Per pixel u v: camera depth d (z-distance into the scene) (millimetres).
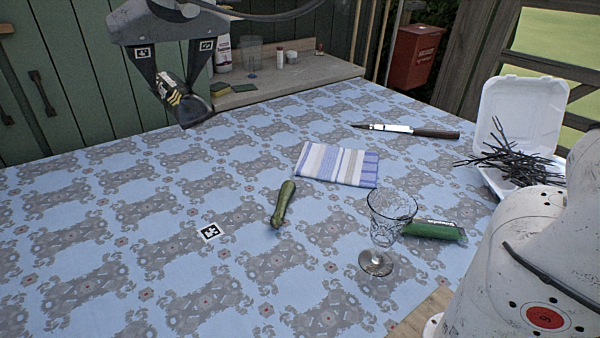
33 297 589
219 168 932
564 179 889
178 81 507
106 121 1093
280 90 1495
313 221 774
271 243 713
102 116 1078
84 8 919
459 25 2233
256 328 559
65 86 977
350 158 981
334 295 616
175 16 364
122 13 368
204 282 627
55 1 875
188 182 874
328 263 676
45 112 978
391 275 659
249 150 1017
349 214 800
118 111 1101
